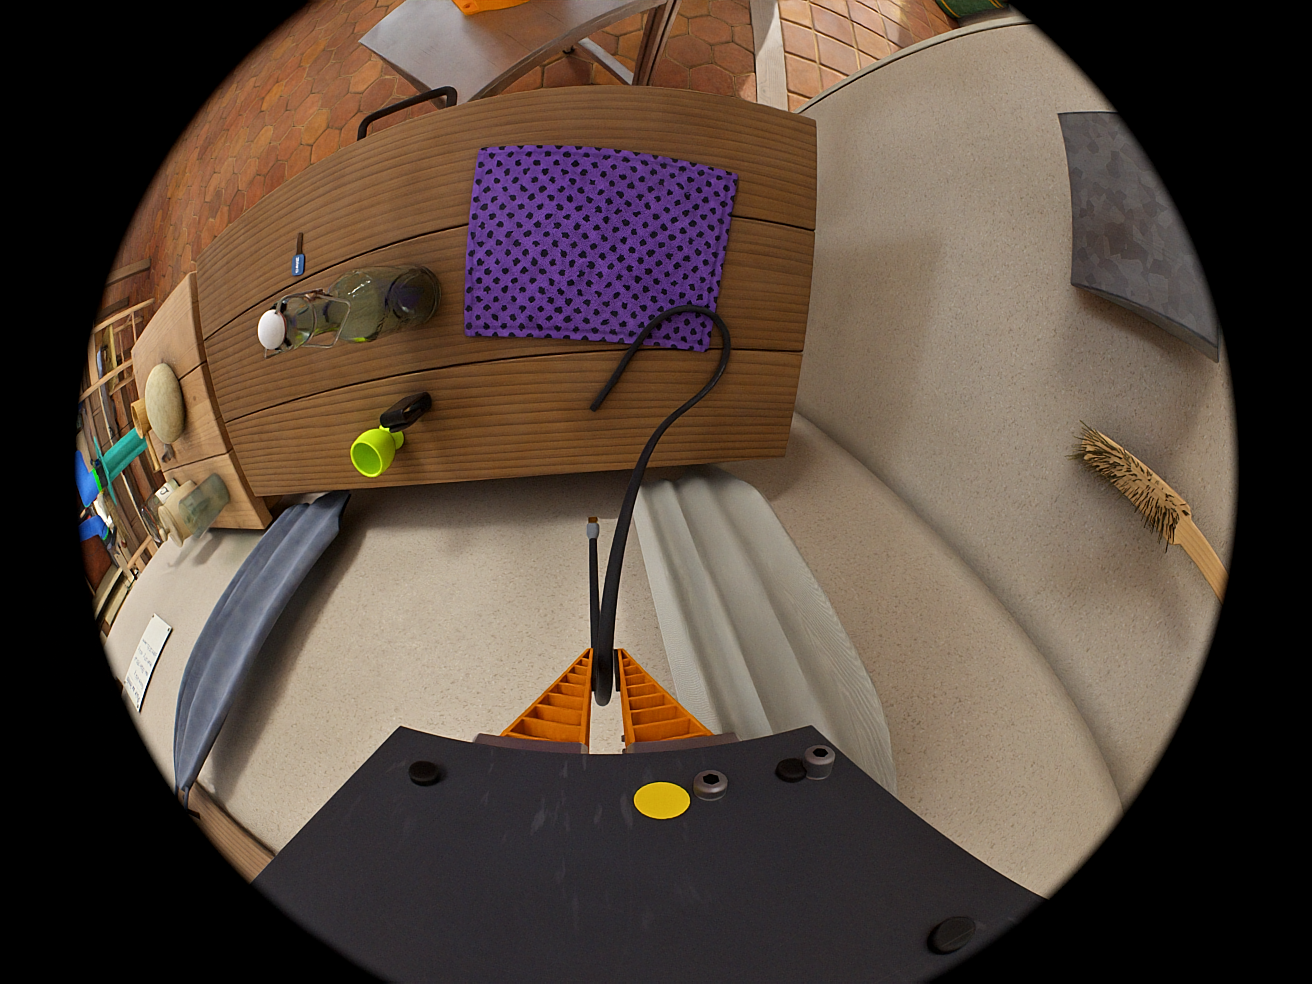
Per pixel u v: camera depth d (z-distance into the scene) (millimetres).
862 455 648
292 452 320
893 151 351
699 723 83
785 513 511
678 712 93
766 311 351
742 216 293
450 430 362
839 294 642
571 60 546
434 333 303
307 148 410
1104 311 119
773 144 248
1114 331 113
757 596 293
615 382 363
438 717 227
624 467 426
